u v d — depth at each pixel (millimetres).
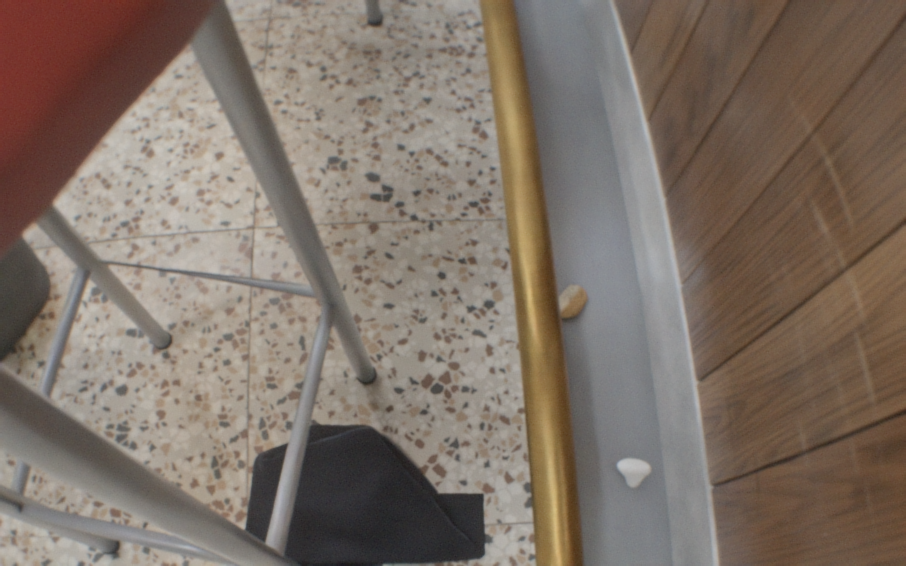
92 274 576
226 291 843
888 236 382
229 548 391
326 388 819
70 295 558
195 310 836
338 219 868
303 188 877
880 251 388
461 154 894
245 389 816
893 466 393
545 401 582
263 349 827
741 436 609
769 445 558
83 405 807
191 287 843
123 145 889
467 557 770
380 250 859
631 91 800
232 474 794
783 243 510
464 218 872
